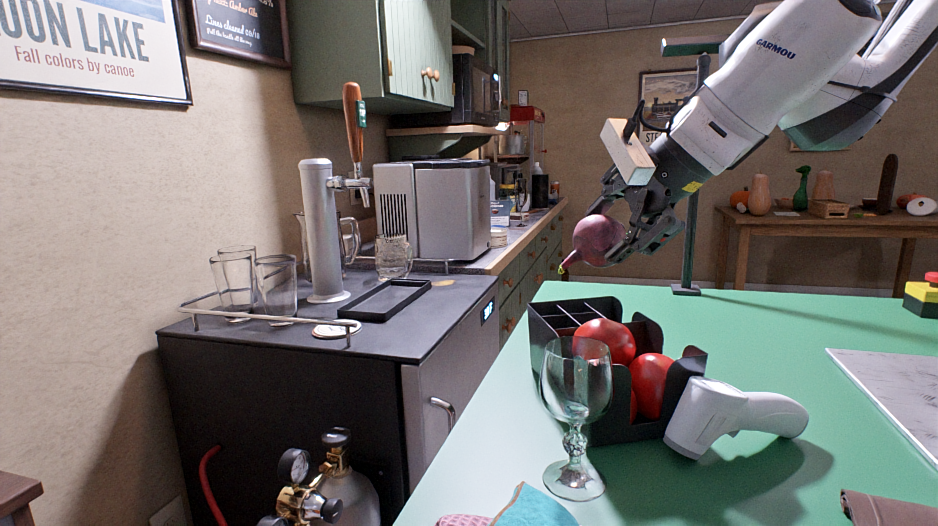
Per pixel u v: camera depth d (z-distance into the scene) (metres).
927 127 3.508
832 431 0.575
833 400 0.644
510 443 0.573
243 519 1.132
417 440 0.925
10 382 0.837
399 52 1.480
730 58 0.523
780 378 0.708
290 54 1.457
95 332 0.971
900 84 0.501
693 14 3.617
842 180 3.740
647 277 4.354
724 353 0.799
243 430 1.061
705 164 0.478
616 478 0.506
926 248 3.681
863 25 0.423
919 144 3.545
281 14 1.420
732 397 0.503
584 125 4.210
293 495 0.757
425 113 2.068
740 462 0.525
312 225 1.195
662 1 3.265
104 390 0.993
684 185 0.547
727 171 3.962
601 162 4.240
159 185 1.092
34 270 0.865
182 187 1.150
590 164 4.271
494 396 0.684
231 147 1.288
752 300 1.062
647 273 4.346
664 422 0.563
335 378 0.949
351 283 1.410
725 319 0.953
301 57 1.478
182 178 1.149
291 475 0.732
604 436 0.554
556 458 0.542
